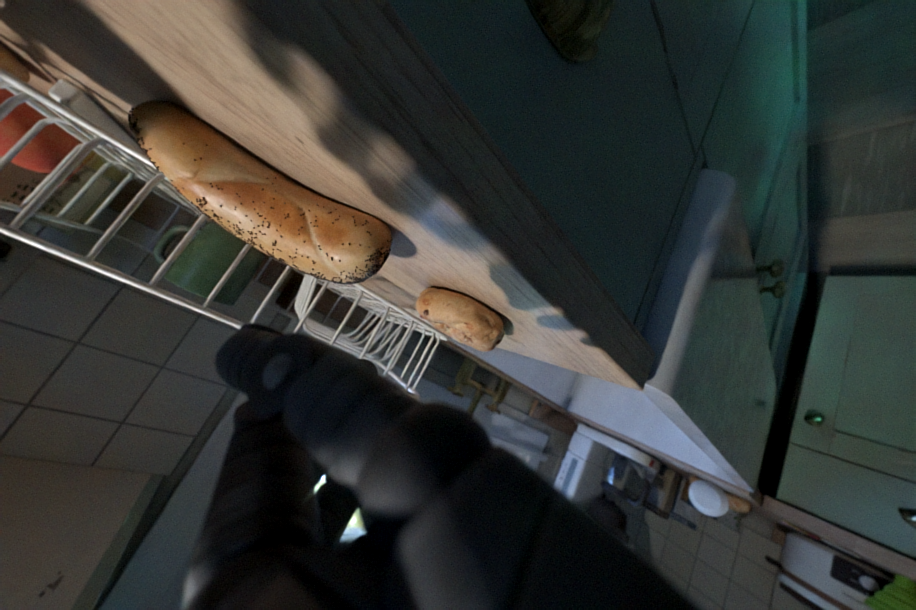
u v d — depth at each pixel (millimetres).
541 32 146
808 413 826
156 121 135
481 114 130
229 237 371
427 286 247
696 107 270
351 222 149
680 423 318
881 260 913
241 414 67
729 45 301
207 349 550
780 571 889
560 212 171
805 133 630
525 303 168
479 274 160
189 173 142
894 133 650
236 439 60
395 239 173
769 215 511
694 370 274
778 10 423
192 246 361
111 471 491
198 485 557
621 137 200
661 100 228
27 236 174
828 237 925
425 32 111
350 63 82
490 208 118
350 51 82
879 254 899
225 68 95
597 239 198
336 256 148
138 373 500
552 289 148
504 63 135
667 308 260
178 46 96
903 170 699
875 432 737
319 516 88
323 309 647
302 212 152
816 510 739
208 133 145
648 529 1384
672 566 1271
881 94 608
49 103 174
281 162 147
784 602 1035
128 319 486
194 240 365
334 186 143
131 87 150
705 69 272
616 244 213
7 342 419
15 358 424
